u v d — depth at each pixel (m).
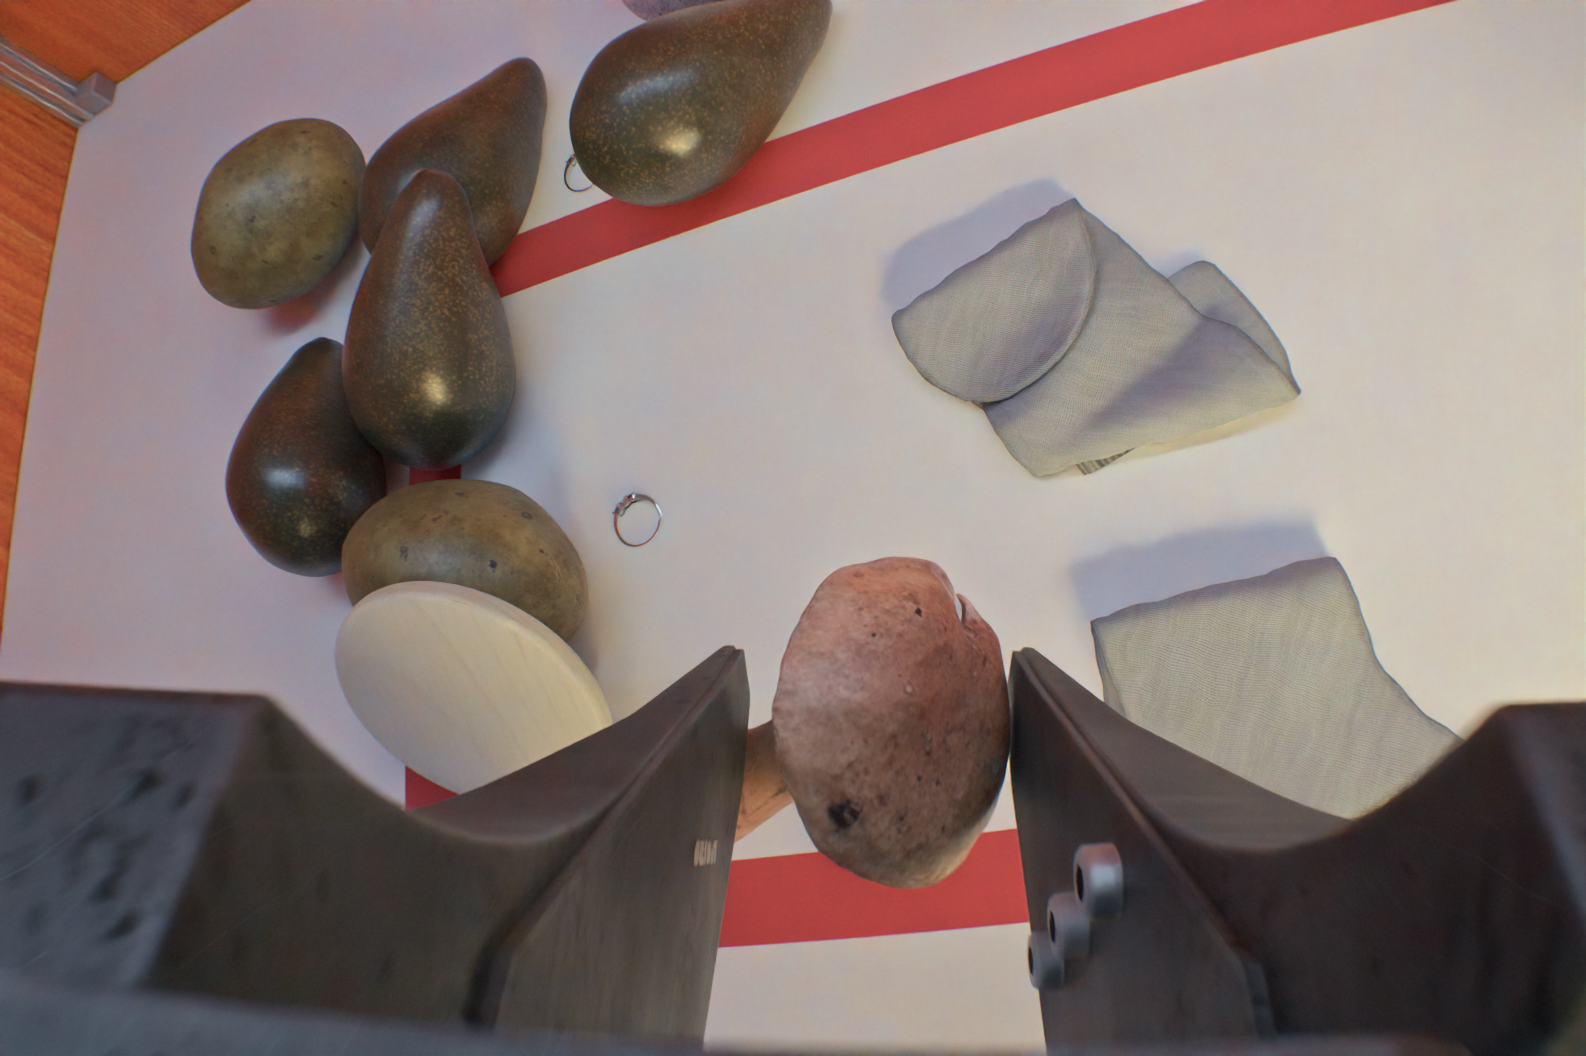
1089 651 0.352
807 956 0.364
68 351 0.624
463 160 0.447
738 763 0.144
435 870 0.055
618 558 0.429
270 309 0.550
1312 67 0.366
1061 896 0.104
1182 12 0.390
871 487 0.395
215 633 0.510
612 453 0.441
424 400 0.422
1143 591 0.350
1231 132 0.373
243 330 0.555
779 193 0.440
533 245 0.485
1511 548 0.309
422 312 0.415
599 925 0.081
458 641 0.365
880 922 0.357
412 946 0.052
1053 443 0.360
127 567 0.551
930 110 0.422
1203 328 0.353
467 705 0.384
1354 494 0.331
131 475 0.567
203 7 0.636
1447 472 0.321
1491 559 0.311
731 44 0.407
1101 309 0.365
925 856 0.132
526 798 0.087
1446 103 0.345
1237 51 0.378
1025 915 0.340
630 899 0.090
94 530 0.570
